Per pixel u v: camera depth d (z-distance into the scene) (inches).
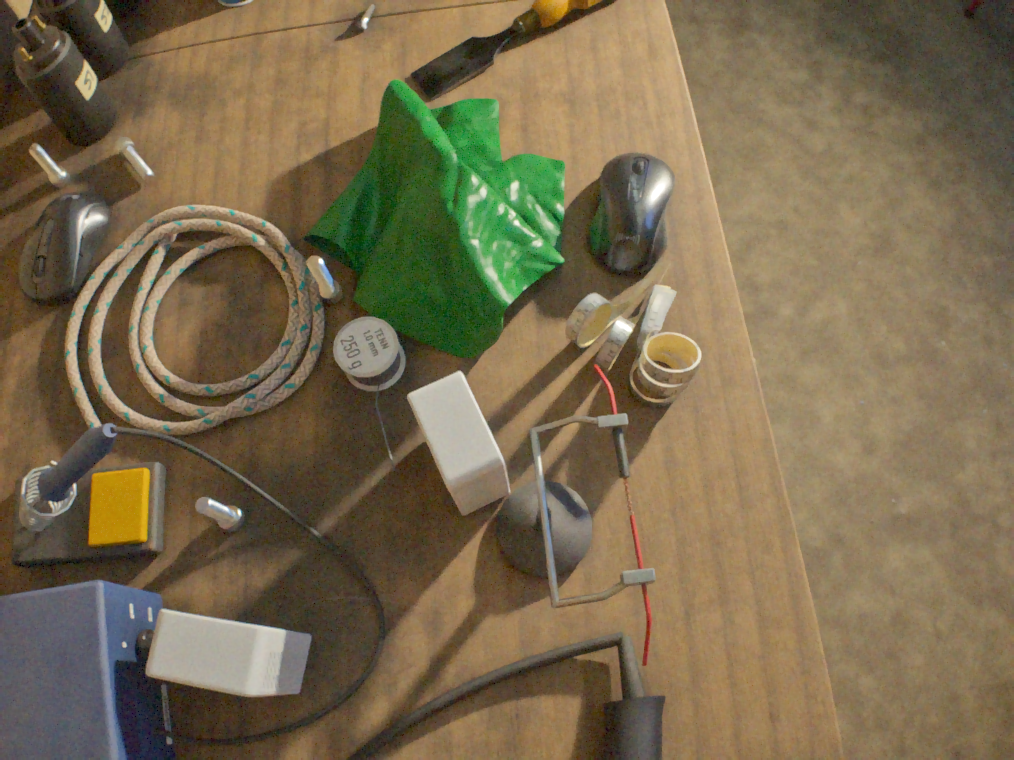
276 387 23.59
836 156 67.94
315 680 20.56
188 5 29.60
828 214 65.84
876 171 67.28
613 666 20.43
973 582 54.60
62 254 24.31
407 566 21.53
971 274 63.43
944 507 56.66
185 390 23.31
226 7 29.41
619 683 20.28
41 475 18.80
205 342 24.21
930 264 63.86
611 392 19.77
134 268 25.27
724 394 23.01
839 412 59.56
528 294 24.43
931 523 56.28
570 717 20.03
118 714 17.18
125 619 18.71
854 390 60.15
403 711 20.21
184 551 21.90
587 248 24.95
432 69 27.56
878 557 55.58
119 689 17.55
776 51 72.43
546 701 20.18
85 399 23.34
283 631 18.52
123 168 26.77
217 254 25.34
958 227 65.07
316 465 22.66
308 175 26.32
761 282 63.75
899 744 50.94
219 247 25.13
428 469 22.50
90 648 17.38
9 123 28.01
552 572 19.00
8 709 16.84
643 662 18.14
